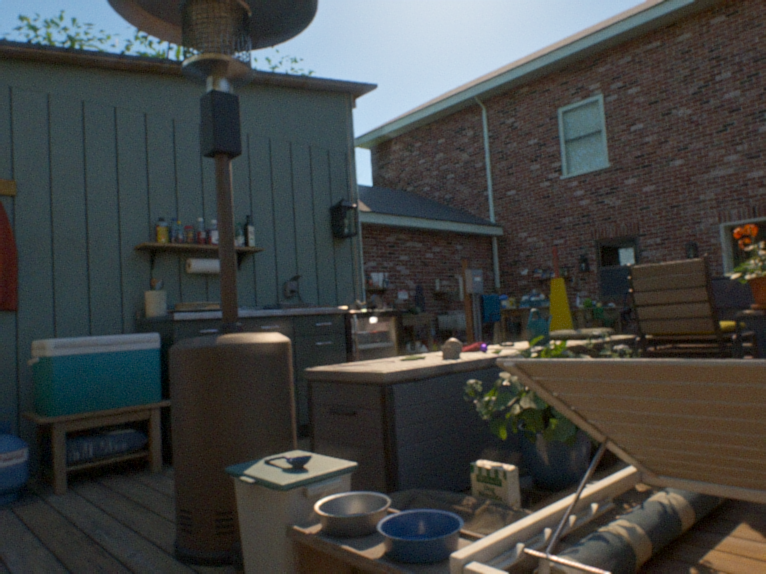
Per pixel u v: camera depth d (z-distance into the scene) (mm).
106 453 3120
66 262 3567
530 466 2246
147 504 2647
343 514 1525
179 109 4157
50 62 3605
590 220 11292
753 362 802
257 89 4622
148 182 3960
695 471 1335
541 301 7684
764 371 802
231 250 2165
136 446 3230
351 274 5121
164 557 1998
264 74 4504
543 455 2188
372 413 2324
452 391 2526
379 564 1194
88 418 3027
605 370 980
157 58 3924
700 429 1083
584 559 1485
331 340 4154
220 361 1938
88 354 3038
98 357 3070
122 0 2230
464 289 6753
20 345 3363
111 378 3107
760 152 9140
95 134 3750
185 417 1960
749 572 1614
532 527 1178
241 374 1952
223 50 2188
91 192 3702
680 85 10028
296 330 3958
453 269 12084
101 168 3757
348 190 5184
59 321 3513
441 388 2479
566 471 2171
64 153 3614
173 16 2417
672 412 1052
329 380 2543
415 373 2385
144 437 3262
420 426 2373
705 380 888
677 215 10080
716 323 2960
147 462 3546
